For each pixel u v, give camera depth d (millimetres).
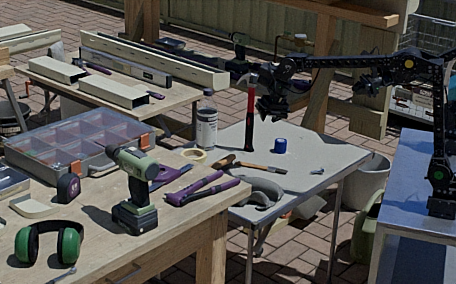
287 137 3073
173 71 3360
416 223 2411
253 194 2513
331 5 3560
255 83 2585
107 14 7432
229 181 2246
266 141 3026
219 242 2330
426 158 2879
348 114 3758
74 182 2119
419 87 5252
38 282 1768
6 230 1967
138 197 1955
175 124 4476
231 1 6555
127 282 2039
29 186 2190
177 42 4441
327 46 3646
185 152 2845
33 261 1818
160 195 2192
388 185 2652
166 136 3309
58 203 2121
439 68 2272
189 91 3238
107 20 7221
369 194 3897
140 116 2954
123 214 1994
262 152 2926
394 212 2472
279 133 3108
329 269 3218
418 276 2846
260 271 3388
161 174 2270
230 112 5159
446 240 2366
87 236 1966
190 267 3392
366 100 3704
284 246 3592
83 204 2122
